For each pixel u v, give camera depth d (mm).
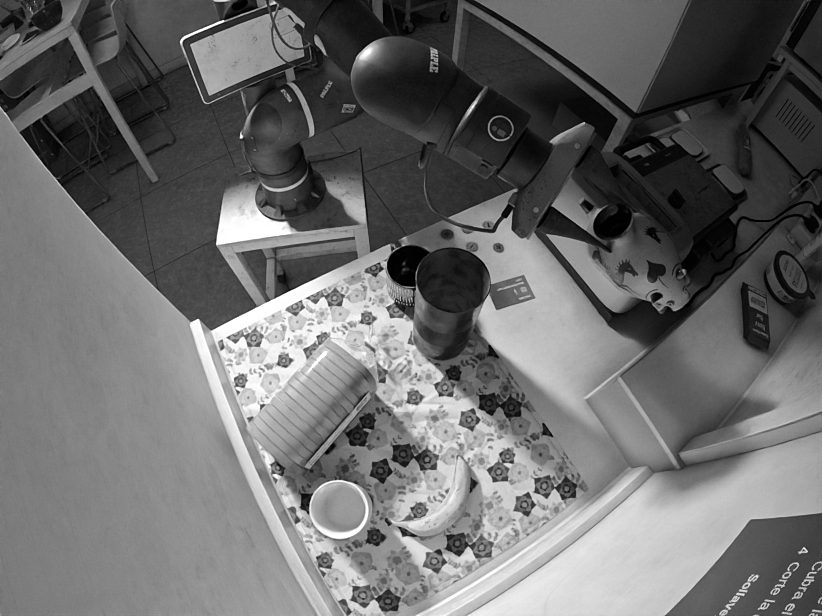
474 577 529
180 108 2383
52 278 263
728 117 1117
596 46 1102
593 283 702
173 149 2180
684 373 536
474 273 581
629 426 564
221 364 662
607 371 683
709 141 1026
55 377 220
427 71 331
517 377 678
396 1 2658
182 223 1909
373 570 532
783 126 978
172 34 2398
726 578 141
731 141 1044
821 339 409
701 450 431
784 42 2699
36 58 1798
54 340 237
